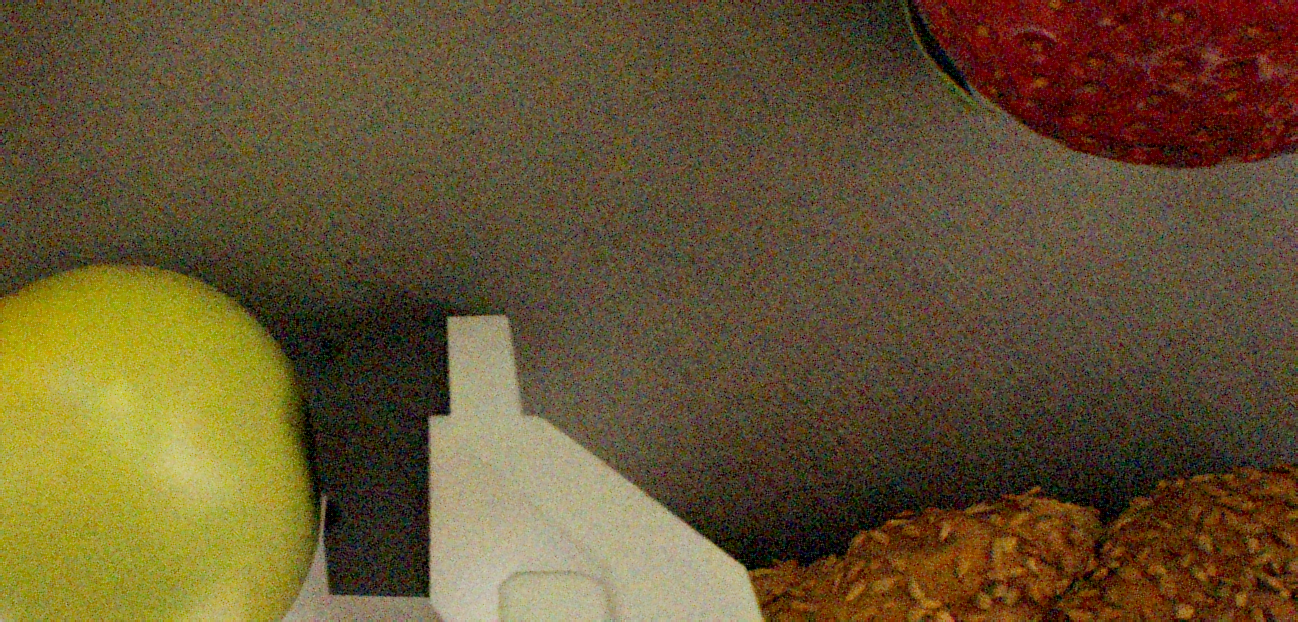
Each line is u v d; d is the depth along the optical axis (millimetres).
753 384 88
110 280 67
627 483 60
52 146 80
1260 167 73
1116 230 77
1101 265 79
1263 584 65
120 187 82
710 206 80
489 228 82
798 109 75
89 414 61
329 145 79
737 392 88
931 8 52
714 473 93
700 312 85
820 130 76
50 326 63
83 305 64
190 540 63
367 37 74
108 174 81
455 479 66
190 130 79
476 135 78
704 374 88
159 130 79
